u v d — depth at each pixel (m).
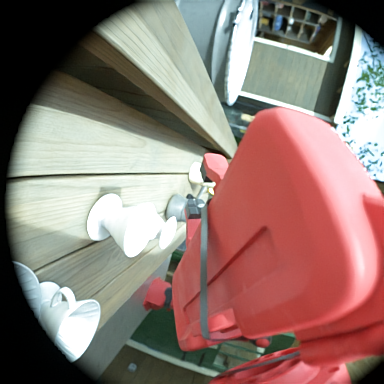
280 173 0.061
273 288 0.064
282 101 3.714
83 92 0.220
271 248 0.069
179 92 0.254
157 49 0.174
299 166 0.055
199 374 1.942
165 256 0.812
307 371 0.078
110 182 0.335
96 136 0.270
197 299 0.140
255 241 0.077
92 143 0.267
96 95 0.242
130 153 0.368
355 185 0.055
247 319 0.078
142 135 0.389
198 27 0.760
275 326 0.064
